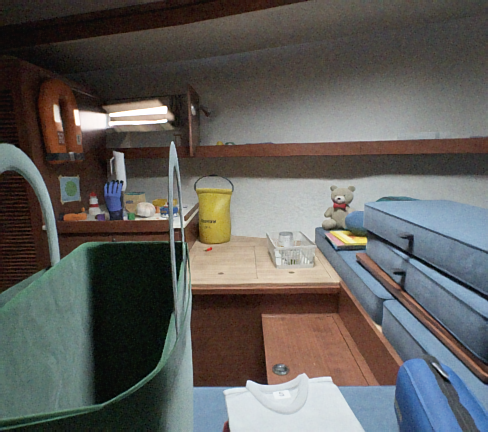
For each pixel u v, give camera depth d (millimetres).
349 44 1954
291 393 481
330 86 1973
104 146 2431
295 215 2020
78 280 445
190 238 1833
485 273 640
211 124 2235
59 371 379
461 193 1698
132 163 2405
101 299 501
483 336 604
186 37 1861
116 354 525
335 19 1680
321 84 1993
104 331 511
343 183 1932
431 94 1754
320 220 1964
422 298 822
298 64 2054
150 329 526
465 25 1714
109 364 523
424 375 450
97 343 502
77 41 1826
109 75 2482
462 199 1696
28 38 1868
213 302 1368
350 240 1442
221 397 584
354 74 1927
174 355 218
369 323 1016
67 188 1918
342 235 1529
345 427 413
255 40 1952
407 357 804
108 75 2485
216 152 2026
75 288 434
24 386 306
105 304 506
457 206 1054
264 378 1352
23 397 304
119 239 1695
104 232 1677
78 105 2062
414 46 1807
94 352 493
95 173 2279
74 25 1783
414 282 864
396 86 1828
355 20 1702
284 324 1285
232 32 1809
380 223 1084
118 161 1835
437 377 445
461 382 443
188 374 397
